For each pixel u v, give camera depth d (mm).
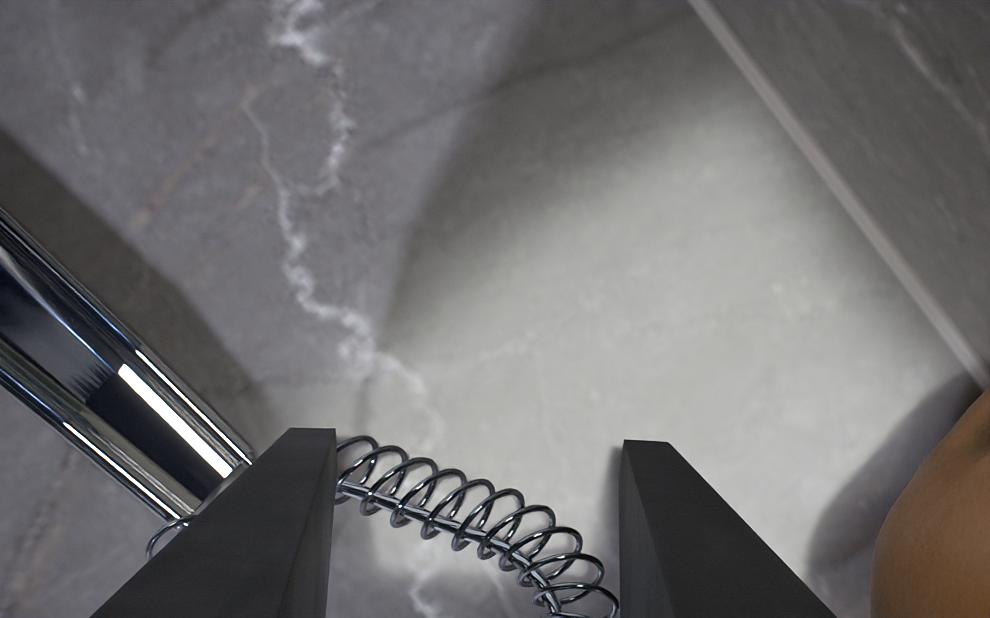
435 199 343
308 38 344
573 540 341
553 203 344
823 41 348
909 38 348
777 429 344
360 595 339
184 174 342
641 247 344
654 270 344
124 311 340
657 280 344
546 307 343
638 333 344
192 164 342
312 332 341
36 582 337
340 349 341
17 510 338
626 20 346
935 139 347
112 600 235
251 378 341
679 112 346
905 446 344
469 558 340
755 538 273
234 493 282
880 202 346
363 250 342
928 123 348
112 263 341
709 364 344
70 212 341
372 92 344
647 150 345
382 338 342
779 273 345
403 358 342
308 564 275
